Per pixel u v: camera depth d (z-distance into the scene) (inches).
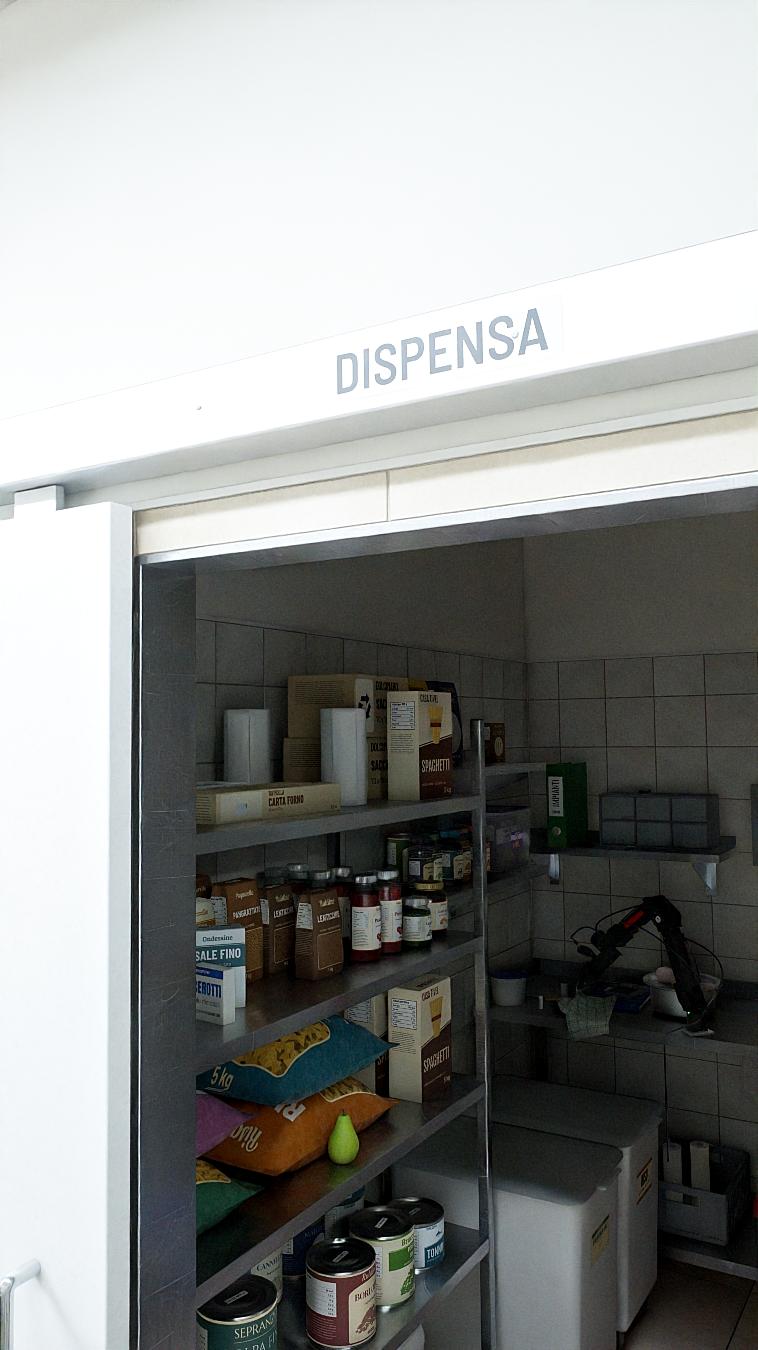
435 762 102.24
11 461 51.91
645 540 161.76
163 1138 50.40
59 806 49.84
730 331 33.65
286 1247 96.92
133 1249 48.84
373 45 45.56
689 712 156.59
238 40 49.70
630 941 159.57
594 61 40.08
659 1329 124.53
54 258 55.83
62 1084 48.81
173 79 51.84
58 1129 48.80
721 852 145.05
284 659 111.43
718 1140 151.36
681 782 156.70
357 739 94.36
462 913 146.08
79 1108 48.15
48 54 56.91
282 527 46.48
